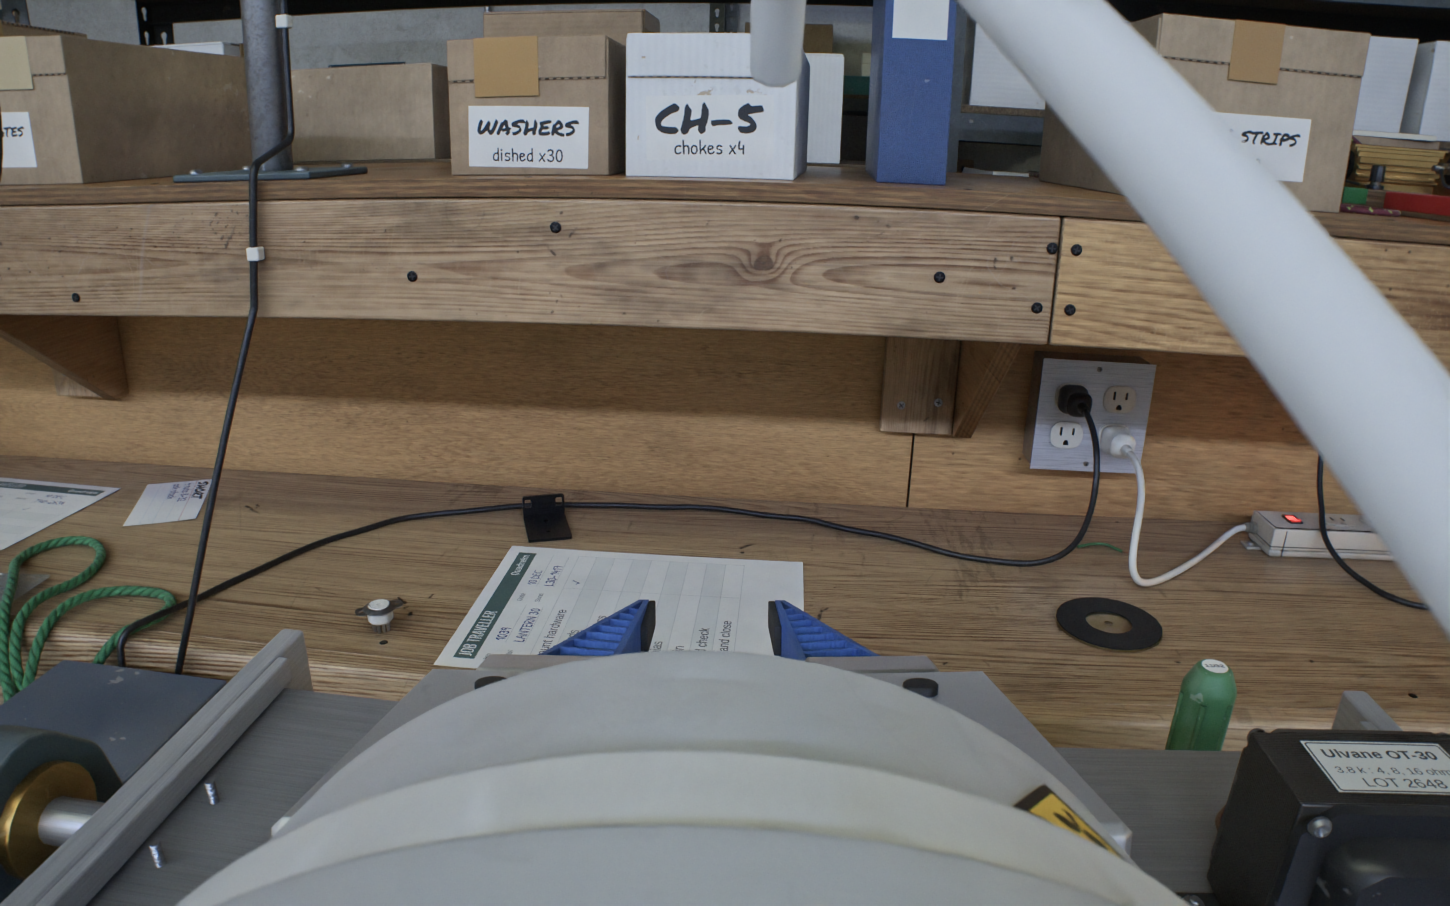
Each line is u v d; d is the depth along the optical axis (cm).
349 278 65.3
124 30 290.1
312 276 65.5
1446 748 26.4
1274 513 91.9
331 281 65.5
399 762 6.2
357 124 113.1
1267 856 25.7
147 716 59.9
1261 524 90.9
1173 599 80.4
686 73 62.3
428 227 63.6
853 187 60.3
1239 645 72.6
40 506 93.8
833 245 61.7
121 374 103.4
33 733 31.1
